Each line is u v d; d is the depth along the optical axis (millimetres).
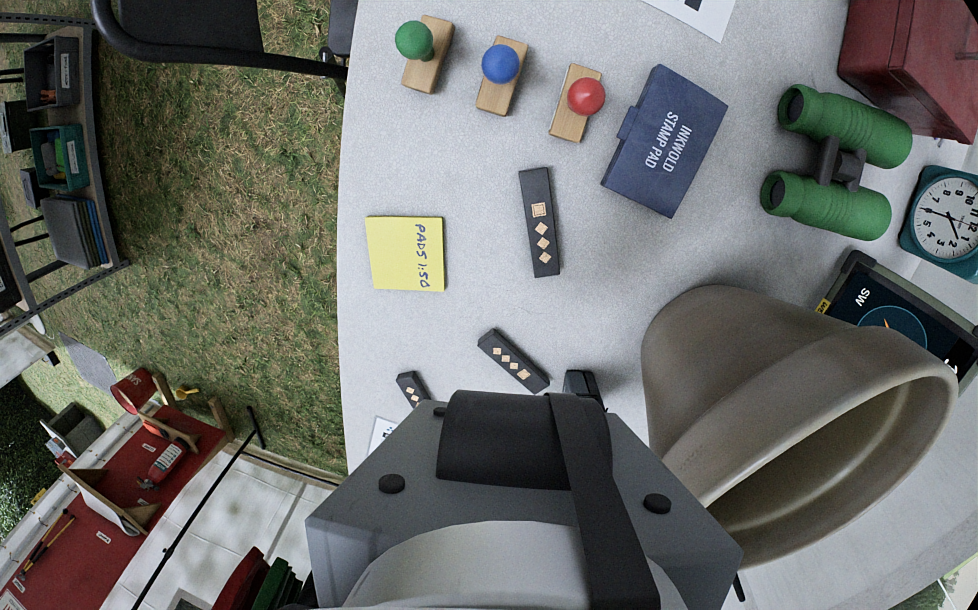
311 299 1228
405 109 243
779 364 136
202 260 1185
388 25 209
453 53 218
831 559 295
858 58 141
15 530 691
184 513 1351
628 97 221
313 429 1669
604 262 294
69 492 1065
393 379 393
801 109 178
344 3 399
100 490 1085
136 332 1488
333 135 912
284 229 1071
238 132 913
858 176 180
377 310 344
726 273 284
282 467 1575
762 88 197
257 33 291
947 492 163
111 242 1097
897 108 149
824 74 175
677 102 205
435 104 239
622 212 269
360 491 62
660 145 223
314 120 890
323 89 841
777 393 127
